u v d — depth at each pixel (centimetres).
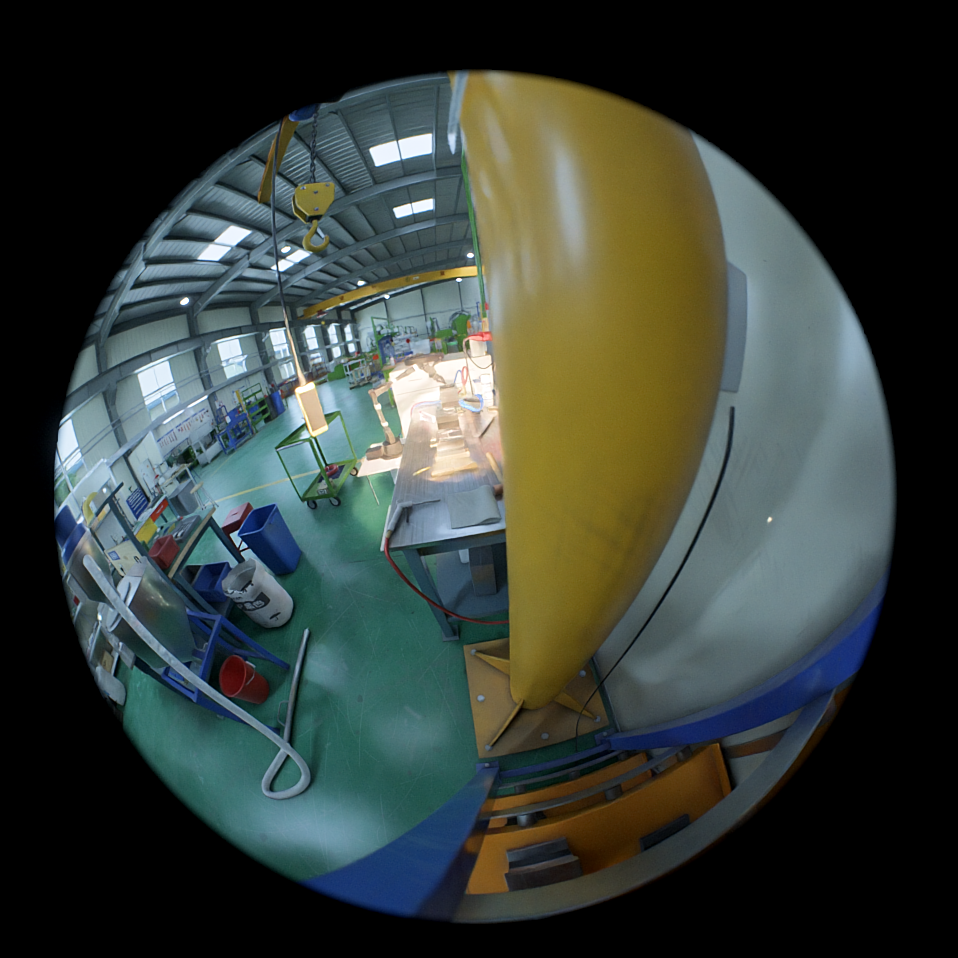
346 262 1007.0
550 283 10.9
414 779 65.9
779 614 18.6
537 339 13.9
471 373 213.1
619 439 14.4
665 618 54.1
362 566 173.4
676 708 41.6
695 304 8.0
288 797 40.4
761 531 25.1
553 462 18.2
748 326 18.3
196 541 101.9
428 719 91.6
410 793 59.5
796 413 14.8
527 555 27.1
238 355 810.0
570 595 25.6
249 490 302.9
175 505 224.3
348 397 669.5
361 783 60.6
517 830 20.4
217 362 669.9
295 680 99.7
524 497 23.0
